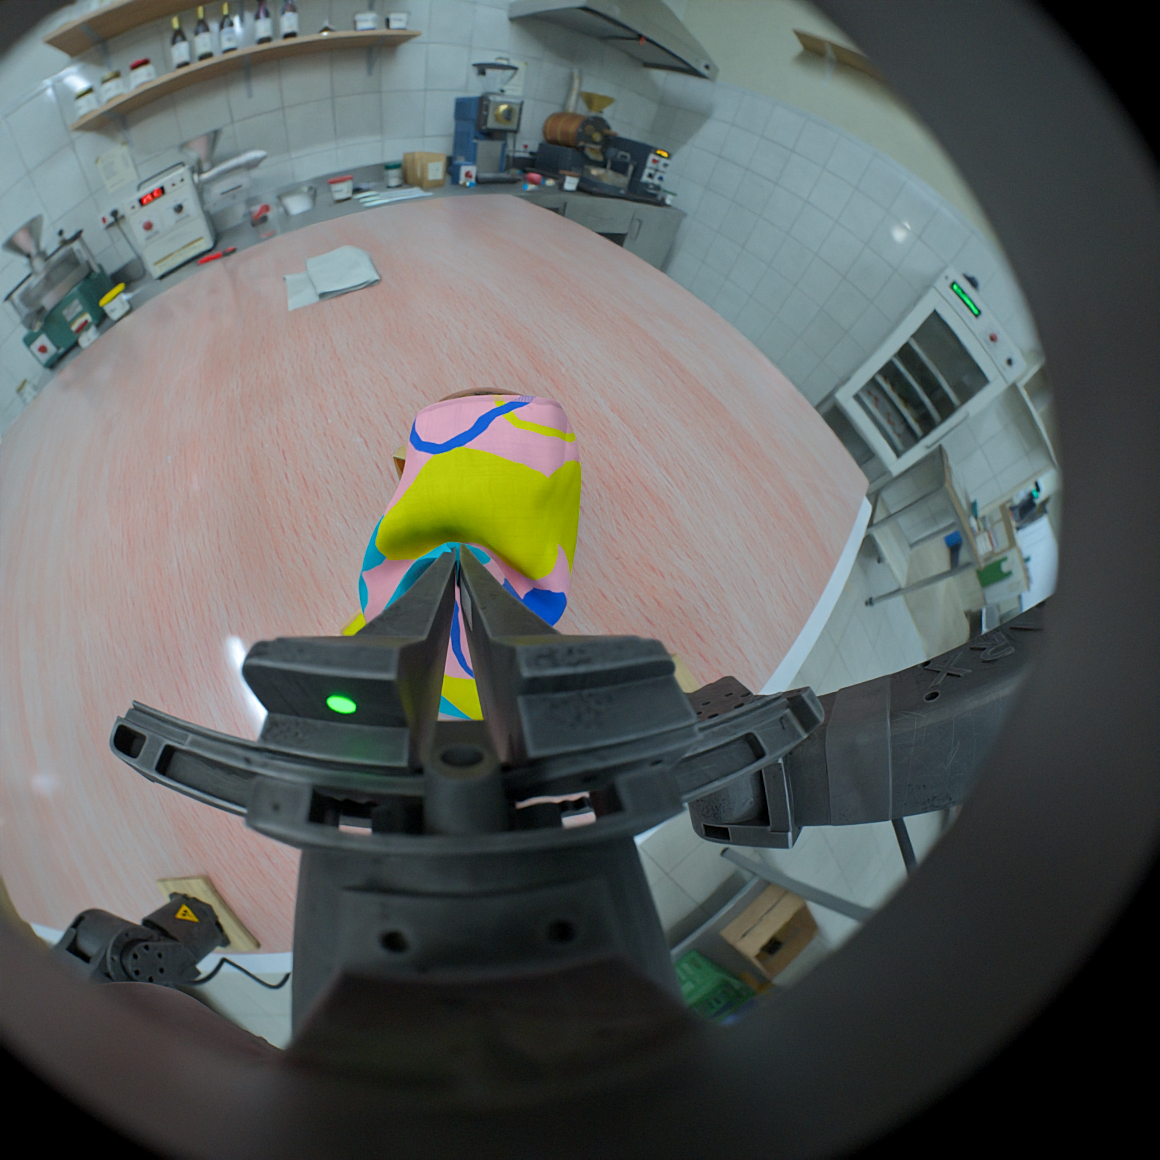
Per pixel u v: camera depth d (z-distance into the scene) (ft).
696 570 0.944
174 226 1.514
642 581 0.911
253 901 0.327
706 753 0.182
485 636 0.246
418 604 0.266
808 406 1.503
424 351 1.228
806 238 3.176
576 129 2.950
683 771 0.172
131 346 1.200
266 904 0.335
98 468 0.822
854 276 2.840
